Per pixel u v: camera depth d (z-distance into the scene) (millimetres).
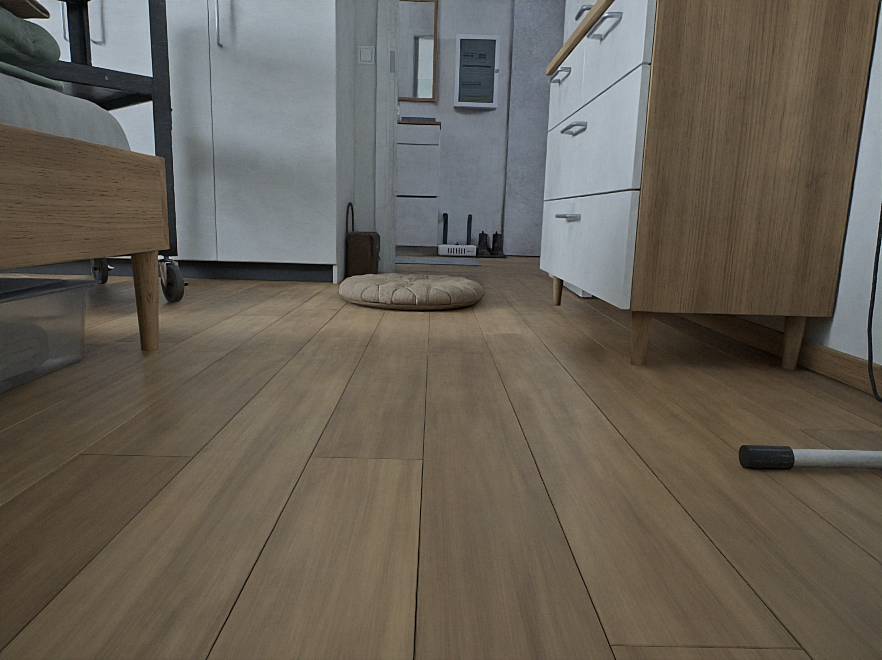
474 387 1099
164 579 505
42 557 531
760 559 562
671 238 1216
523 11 4544
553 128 2035
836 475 757
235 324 1632
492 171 4772
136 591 488
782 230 1215
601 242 1401
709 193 1200
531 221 4826
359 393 1041
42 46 1096
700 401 1055
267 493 663
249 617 461
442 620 464
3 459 730
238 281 2608
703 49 1152
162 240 1291
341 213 2703
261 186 2541
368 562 538
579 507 653
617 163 1294
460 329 1658
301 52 2448
